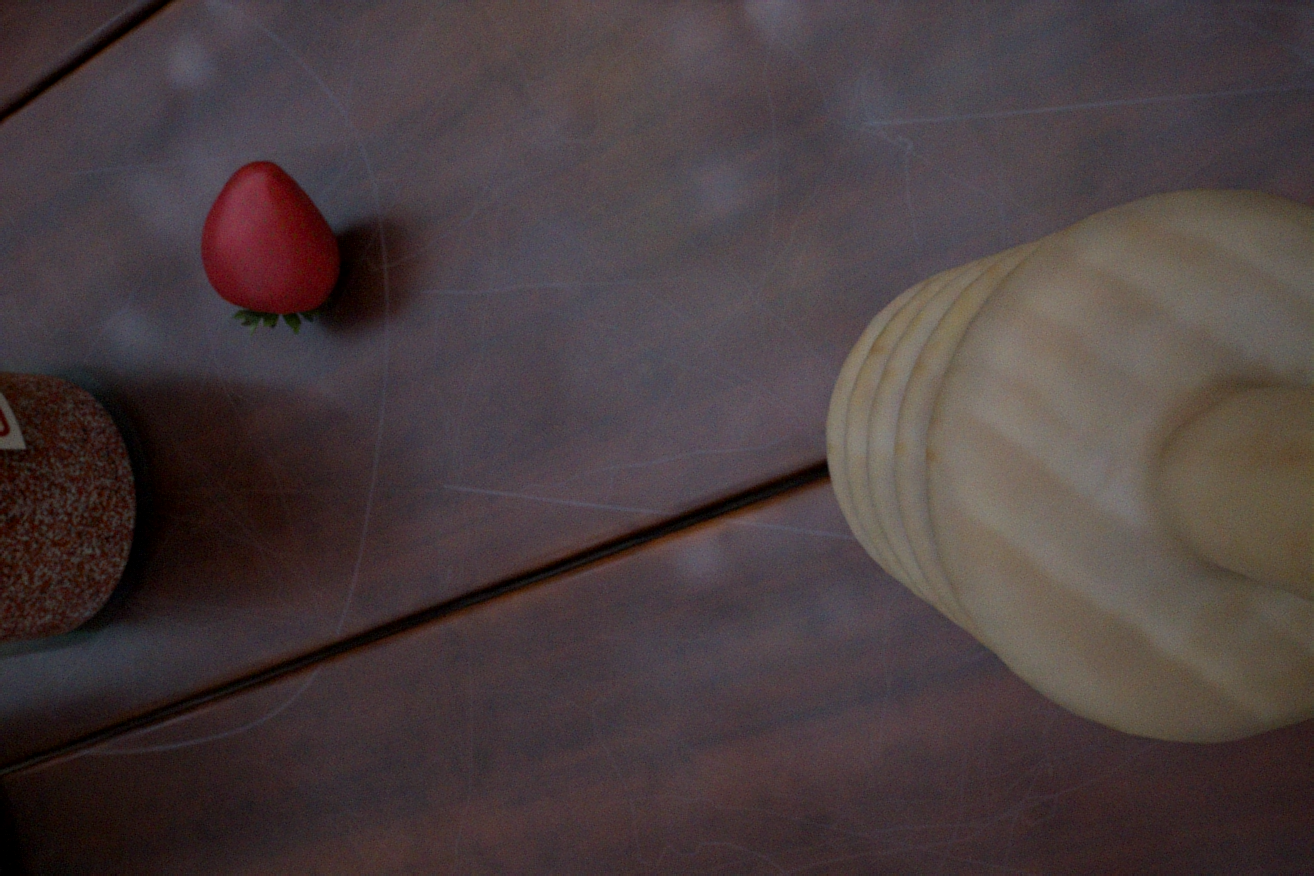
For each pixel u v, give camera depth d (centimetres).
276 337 21.3
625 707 18.3
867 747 16.6
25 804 23.9
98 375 23.2
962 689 16.1
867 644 16.7
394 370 20.2
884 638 16.6
